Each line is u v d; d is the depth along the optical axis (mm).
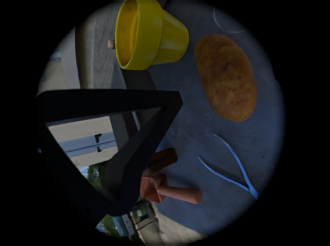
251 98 78
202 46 101
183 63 188
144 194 321
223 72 79
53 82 394
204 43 99
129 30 176
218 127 155
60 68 430
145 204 2917
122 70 231
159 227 2824
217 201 171
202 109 173
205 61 93
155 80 268
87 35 258
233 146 140
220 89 82
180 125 221
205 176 188
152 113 221
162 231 2702
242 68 76
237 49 80
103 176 3433
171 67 214
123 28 170
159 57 153
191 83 182
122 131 418
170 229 2246
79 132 811
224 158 154
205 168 185
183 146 224
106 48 241
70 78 314
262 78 101
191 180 219
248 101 78
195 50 116
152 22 109
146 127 61
